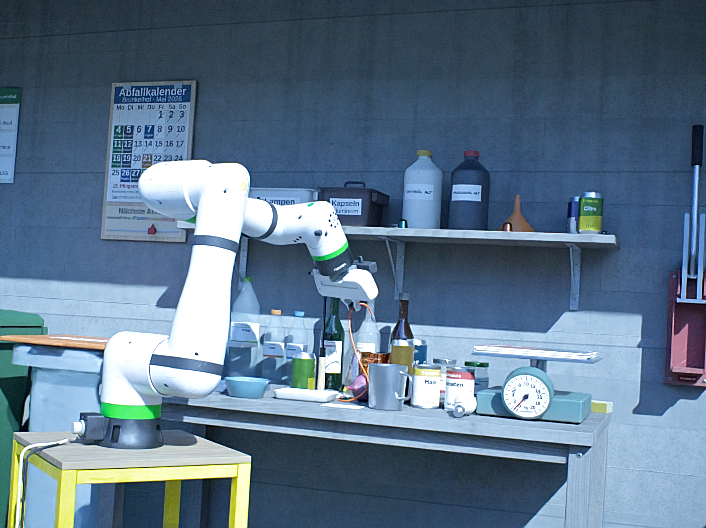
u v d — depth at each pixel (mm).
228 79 3178
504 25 2880
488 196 2741
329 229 2477
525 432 2194
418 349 2701
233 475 2074
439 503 2856
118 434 2096
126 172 3267
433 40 2951
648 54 2735
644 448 2673
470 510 2824
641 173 2722
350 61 3038
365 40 3026
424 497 2872
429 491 2868
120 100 3294
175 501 2396
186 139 3198
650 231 2704
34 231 3399
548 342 2780
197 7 3234
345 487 2956
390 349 2594
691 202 2672
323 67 3067
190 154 3191
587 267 2756
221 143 3173
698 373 2519
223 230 2066
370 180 2991
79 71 3377
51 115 3405
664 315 2678
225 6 3199
